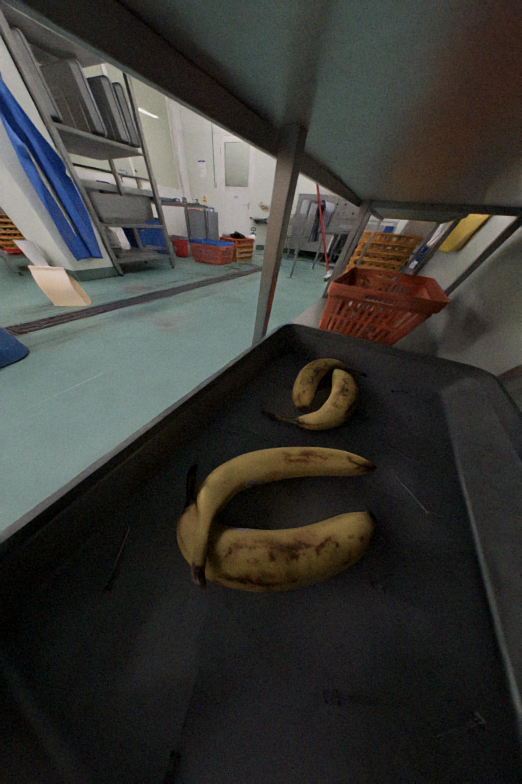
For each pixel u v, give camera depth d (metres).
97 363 0.951
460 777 0.100
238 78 0.223
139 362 0.980
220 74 0.219
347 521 0.161
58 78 1.359
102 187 2.066
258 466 0.186
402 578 0.157
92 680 0.114
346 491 0.206
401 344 0.960
